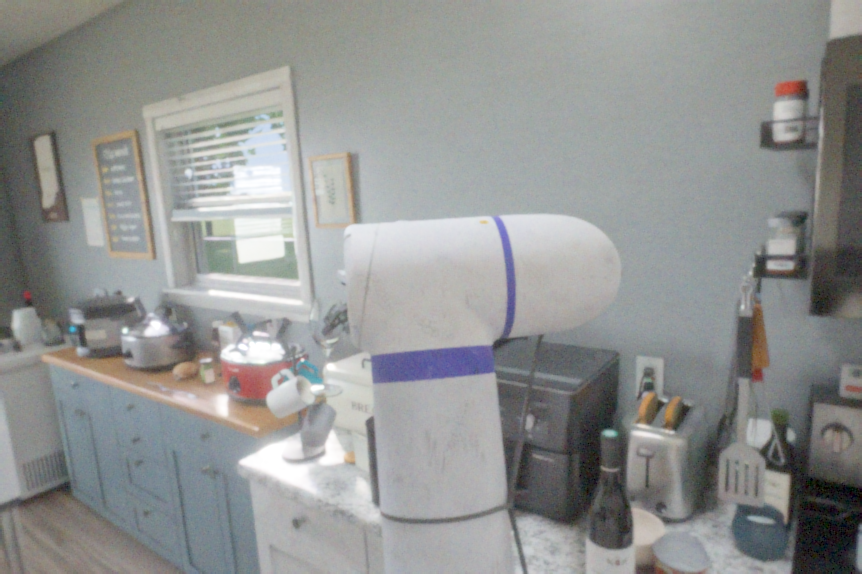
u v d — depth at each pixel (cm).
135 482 251.6
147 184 284.3
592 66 141.1
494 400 49.5
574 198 149.9
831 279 83.8
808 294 121.8
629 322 146.7
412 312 47.4
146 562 257.2
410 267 47.5
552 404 114.2
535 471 119.5
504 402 121.1
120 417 247.3
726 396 111.5
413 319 47.3
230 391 201.1
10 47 331.8
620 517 93.3
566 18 142.9
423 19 168.7
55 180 347.9
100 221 323.7
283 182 229.6
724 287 131.6
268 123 228.0
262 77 215.0
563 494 116.4
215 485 206.4
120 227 307.4
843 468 111.3
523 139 155.8
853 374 112.4
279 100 213.3
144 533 254.9
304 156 210.6
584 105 144.0
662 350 142.8
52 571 254.6
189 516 225.0
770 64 118.8
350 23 186.0
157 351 241.1
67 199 346.2
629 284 145.0
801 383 125.5
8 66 365.8
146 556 261.7
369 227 50.4
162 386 222.4
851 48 77.8
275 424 183.7
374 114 186.6
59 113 331.8
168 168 276.5
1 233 401.3
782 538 102.9
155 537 248.8
